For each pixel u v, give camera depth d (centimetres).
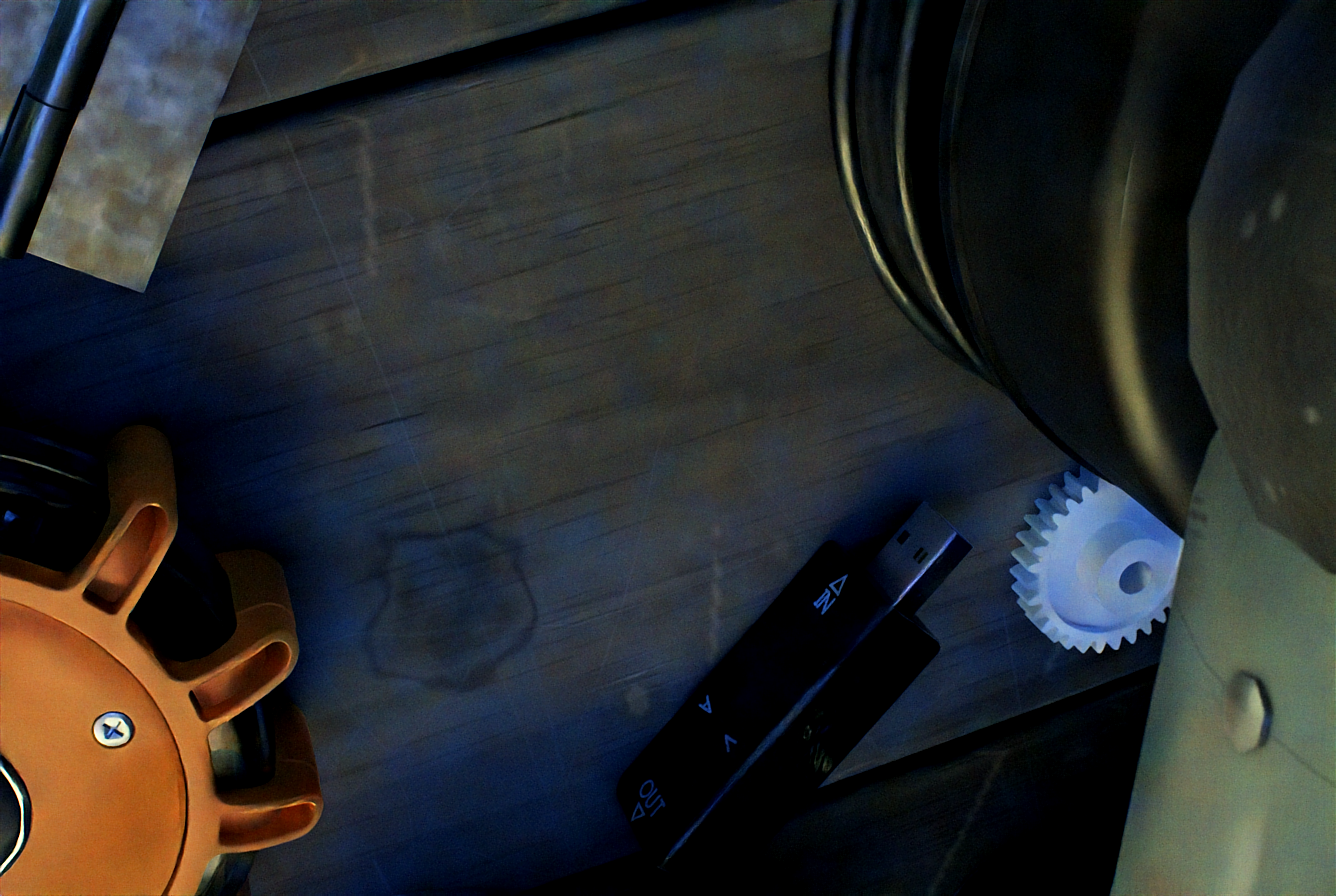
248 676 23.2
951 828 31.6
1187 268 19.0
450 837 28.5
